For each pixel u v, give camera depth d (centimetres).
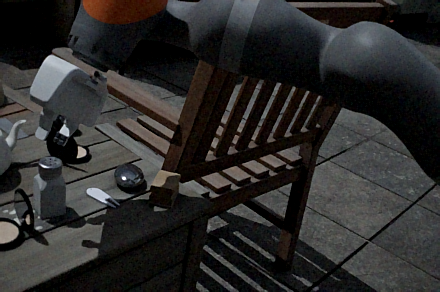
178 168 112.1
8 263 76.6
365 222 211.5
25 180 97.6
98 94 88.1
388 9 130.4
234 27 76.1
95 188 98.6
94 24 78.7
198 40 79.6
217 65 82.0
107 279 87.0
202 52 80.3
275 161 153.2
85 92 83.6
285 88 124.3
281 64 79.6
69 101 79.1
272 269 174.7
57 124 115.4
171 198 97.1
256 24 75.8
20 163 102.7
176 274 103.1
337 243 194.8
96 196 96.3
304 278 173.2
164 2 83.5
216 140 159.2
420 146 75.0
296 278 172.5
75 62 131.4
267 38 76.1
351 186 237.6
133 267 91.2
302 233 197.0
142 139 152.2
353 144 281.6
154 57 358.5
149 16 82.0
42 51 333.4
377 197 232.3
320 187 231.9
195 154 116.8
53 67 74.1
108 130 153.0
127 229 89.8
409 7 593.8
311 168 160.0
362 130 302.4
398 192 240.2
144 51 367.2
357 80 71.5
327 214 212.4
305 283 170.9
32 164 103.1
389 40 70.4
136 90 120.7
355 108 77.5
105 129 153.3
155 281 98.4
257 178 145.8
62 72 73.9
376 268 184.5
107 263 85.3
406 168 265.6
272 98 324.2
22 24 379.2
